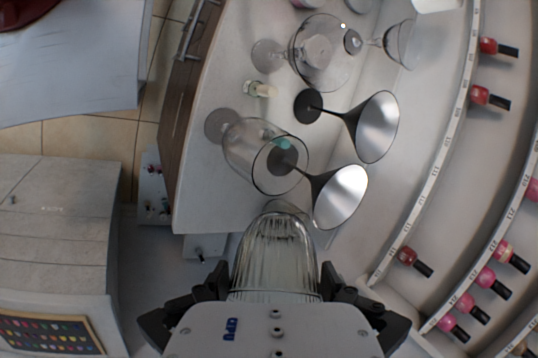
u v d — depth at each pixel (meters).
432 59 0.313
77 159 0.768
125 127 0.927
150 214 0.947
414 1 0.224
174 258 0.877
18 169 0.503
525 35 0.132
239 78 0.328
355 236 0.465
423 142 0.346
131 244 0.845
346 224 0.489
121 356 0.389
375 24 0.396
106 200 0.610
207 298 0.123
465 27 0.237
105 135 0.887
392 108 0.299
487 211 0.234
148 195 0.906
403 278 0.346
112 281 0.460
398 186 0.389
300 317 0.096
